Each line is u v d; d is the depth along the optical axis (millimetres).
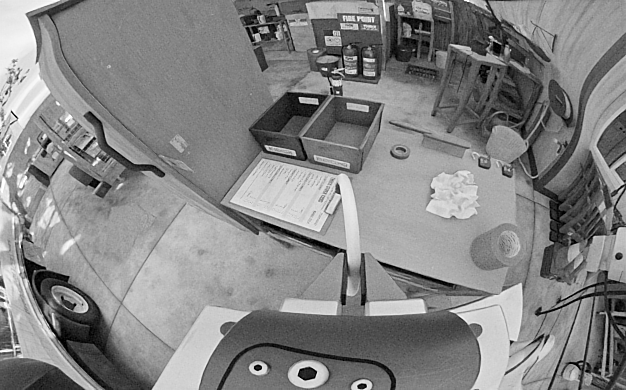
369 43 1816
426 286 737
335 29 2210
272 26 2890
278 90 2431
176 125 437
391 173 624
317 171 673
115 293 1410
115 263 1572
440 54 2165
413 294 1083
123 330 1210
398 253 501
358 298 1143
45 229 2189
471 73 1004
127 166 388
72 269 1636
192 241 1549
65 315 799
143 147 378
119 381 530
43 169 2732
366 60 1927
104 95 262
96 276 1534
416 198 567
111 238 1727
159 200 1843
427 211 541
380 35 1654
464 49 950
